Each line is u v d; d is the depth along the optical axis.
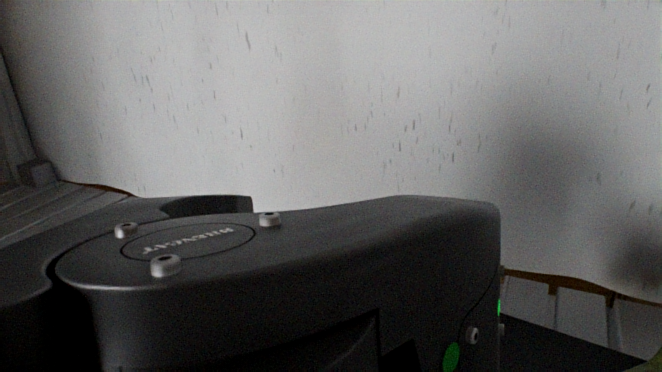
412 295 0.084
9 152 0.747
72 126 0.724
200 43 0.555
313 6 0.473
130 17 0.588
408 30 0.443
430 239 0.086
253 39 0.511
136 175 0.691
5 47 0.709
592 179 0.427
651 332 0.399
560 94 0.404
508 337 0.397
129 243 0.082
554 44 0.390
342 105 0.512
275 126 0.544
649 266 0.423
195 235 0.085
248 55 0.524
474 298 0.103
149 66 0.611
